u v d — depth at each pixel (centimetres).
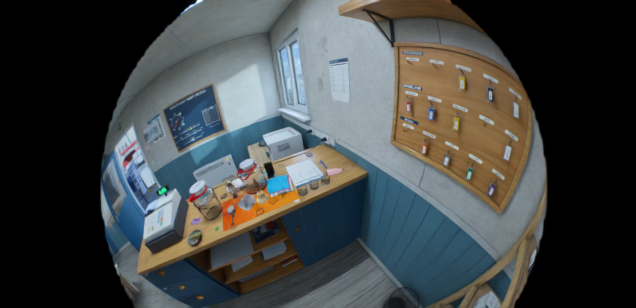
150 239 55.6
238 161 243.5
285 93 208.9
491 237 37.0
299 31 95.4
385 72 58.5
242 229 76.7
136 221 132.3
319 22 71.4
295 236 104.4
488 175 34.1
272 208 86.3
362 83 74.7
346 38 64.3
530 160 14.5
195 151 192.5
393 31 40.3
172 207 71.2
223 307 108.2
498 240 33.2
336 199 105.3
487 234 39.0
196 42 82.0
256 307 113.1
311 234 112.3
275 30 131.5
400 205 87.6
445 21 18.5
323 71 99.1
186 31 44.4
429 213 68.8
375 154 92.0
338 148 128.5
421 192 69.7
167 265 58.4
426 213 71.3
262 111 221.8
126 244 129.9
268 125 239.4
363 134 94.3
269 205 88.4
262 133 241.3
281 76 190.7
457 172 46.8
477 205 42.7
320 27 74.1
